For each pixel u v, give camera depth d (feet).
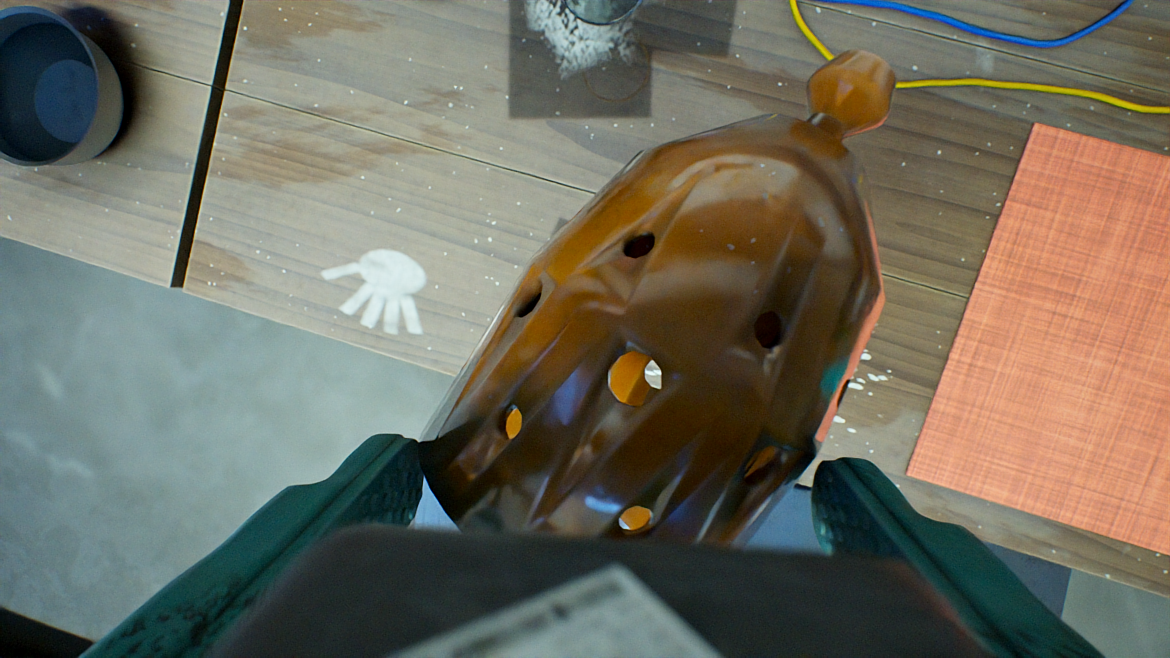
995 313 1.301
